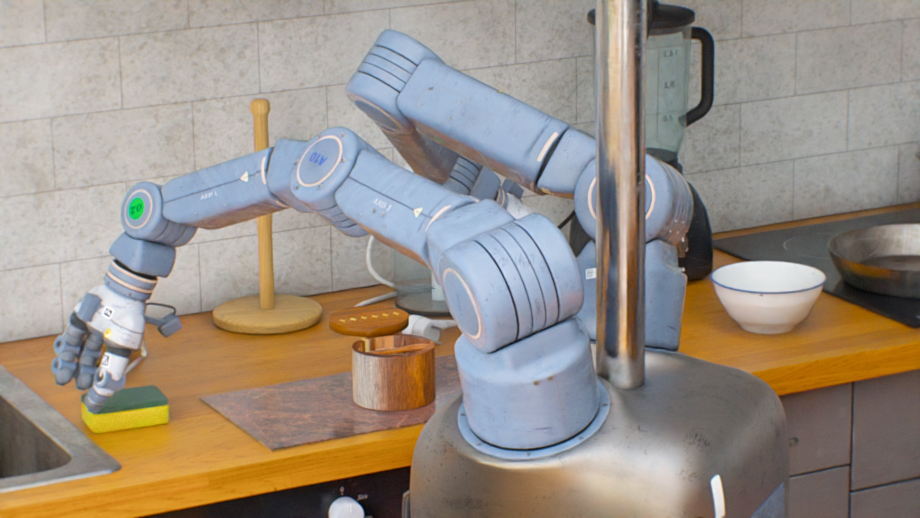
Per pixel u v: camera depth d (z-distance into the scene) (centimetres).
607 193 266.5
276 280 362.7
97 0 340.7
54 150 342.8
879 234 378.0
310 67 357.5
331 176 277.6
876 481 347.1
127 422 310.0
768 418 274.4
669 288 282.0
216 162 354.2
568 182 285.8
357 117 362.7
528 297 251.7
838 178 404.4
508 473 259.7
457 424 265.9
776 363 331.8
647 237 281.3
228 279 359.2
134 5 343.3
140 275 302.8
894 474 348.3
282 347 341.9
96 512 290.0
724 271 350.9
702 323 349.6
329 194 277.5
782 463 277.4
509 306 251.0
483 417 260.0
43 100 340.5
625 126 264.2
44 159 342.4
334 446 303.3
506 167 290.2
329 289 366.9
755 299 339.8
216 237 356.8
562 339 256.8
